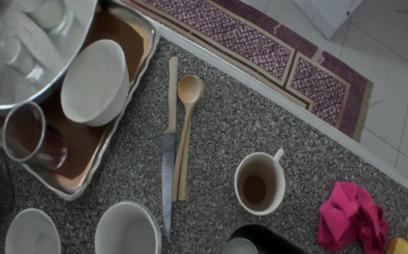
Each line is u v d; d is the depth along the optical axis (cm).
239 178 46.0
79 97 47.9
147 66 50.5
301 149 49.1
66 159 48.0
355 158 48.8
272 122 50.2
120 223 40.0
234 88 51.6
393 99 148.4
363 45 155.8
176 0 160.4
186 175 47.1
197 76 52.1
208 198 47.2
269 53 153.0
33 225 43.9
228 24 156.8
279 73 150.4
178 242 45.6
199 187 47.6
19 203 46.5
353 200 41.6
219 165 48.5
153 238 42.9
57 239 40.8
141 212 37.2
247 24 156.9
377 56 154.4
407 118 145.9
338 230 41.2
